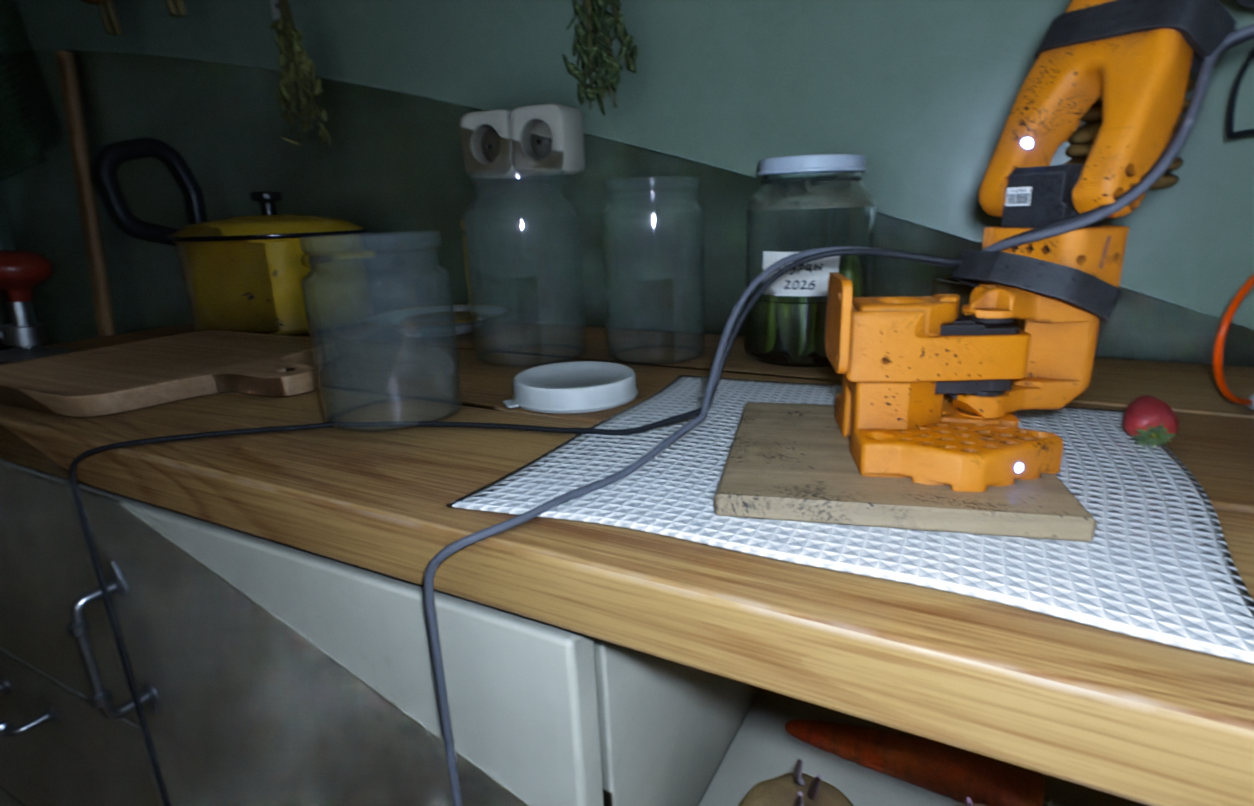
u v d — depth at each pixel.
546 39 0.716
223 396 0.521
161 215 1.115
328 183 0.920
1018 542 0.262
